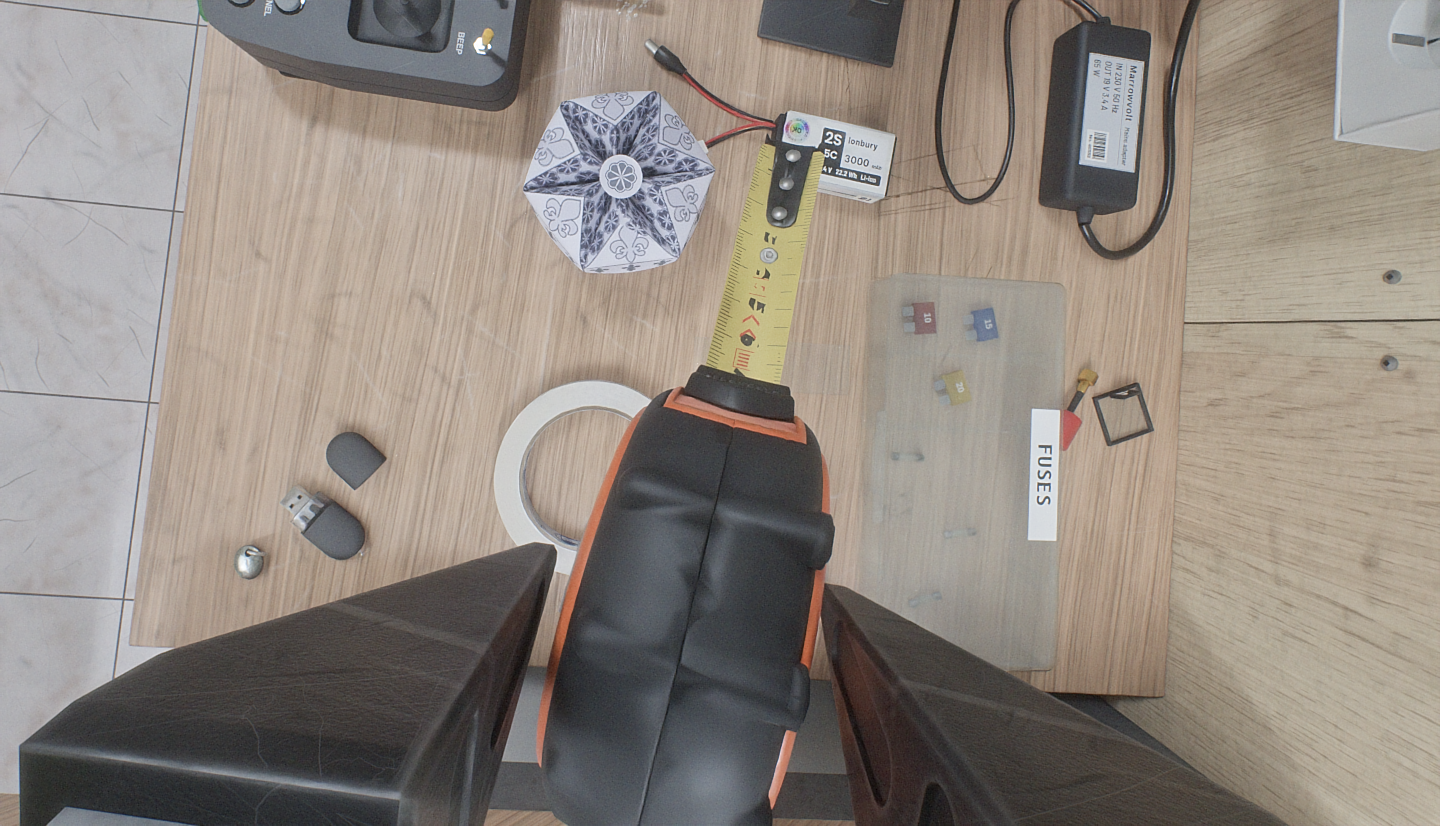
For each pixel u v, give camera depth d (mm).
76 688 1028
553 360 381
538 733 86
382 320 374
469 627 69
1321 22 351
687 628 76
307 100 376
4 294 1042
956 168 407
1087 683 401
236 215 370
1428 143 290
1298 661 332
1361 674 305
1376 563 303
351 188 376
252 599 362
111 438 1047
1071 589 402
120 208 1062
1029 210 410
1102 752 61
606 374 384
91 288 1054
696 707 74
